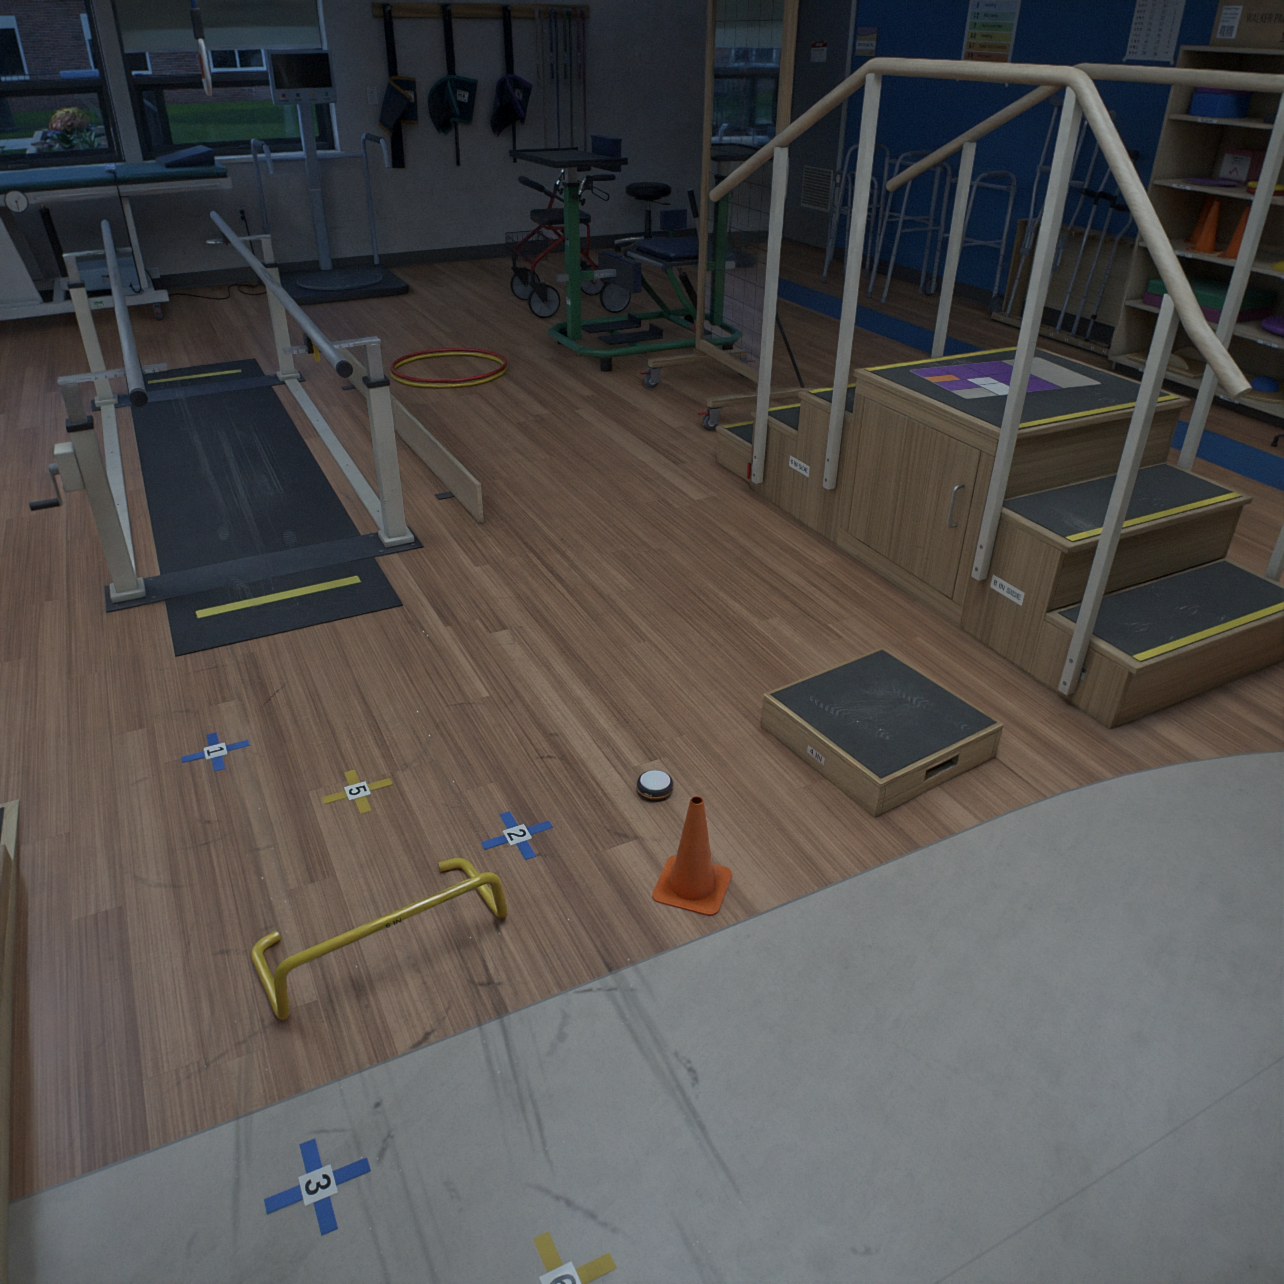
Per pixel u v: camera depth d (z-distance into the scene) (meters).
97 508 2.857
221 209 6.664
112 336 5.698
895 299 6.574
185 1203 1.453
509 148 7.336
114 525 2.902
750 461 3.730
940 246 6.481
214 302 6.413
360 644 2.816
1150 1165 1.513
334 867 2.064
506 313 6.138
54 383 4.925
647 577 3.172
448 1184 1.489
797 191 8.172
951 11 6.102
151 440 4.202
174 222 6.571
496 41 6.936
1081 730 2.491
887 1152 1.538
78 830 2.147
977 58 6.016
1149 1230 1.426
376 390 3.072
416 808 2.225
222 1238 1.410
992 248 6.293
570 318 5.170
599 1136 1.560
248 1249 1.398
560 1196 1.476
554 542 3.383
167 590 3.066
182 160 5.853
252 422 4.395
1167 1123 1.574
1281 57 4.437
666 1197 1.476
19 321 6.034
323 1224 1.431
